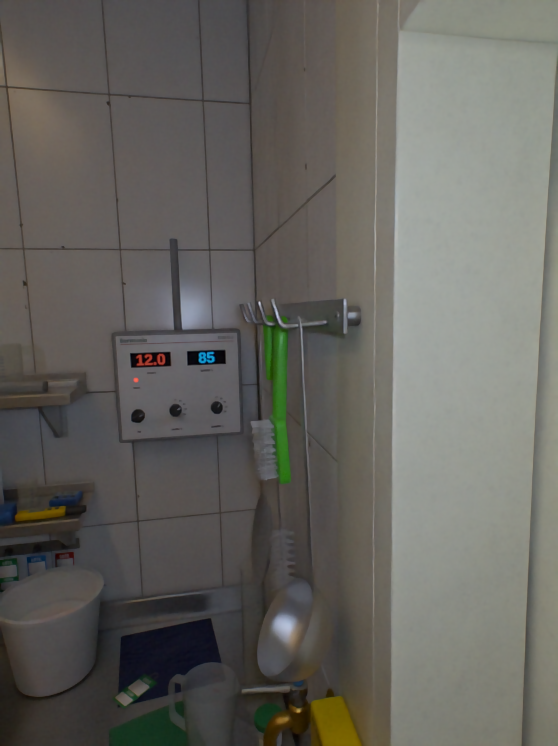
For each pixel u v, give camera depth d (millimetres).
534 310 491
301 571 967
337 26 587
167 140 1311
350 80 551
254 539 1054
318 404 776
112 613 1419
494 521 515
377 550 535
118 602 1421
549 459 504
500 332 487
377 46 476
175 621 1452
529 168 470
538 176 473
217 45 1304
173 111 1304
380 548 526
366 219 521
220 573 1503
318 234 731
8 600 1254
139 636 1389
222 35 1303
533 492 530
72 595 1361
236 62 1319
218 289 1388
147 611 1439
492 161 461
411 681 521
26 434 1340
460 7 397
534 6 399
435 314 471
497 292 481
